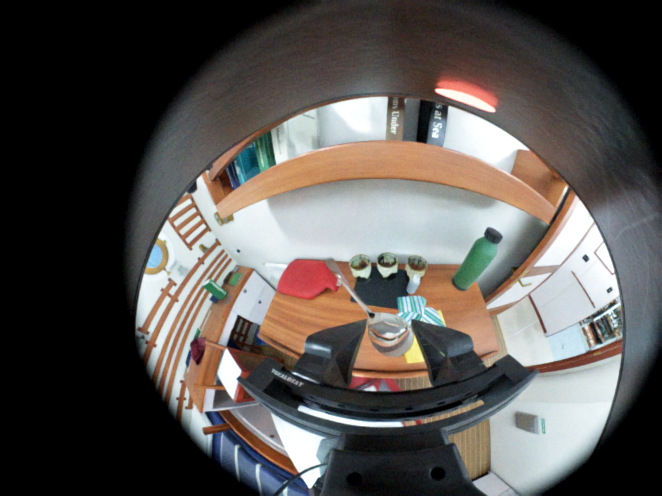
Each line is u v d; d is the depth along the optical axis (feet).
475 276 1.262
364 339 1.026
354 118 0.545
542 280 1.863
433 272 1.757
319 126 0.526
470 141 0.677
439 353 0.255
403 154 0.359
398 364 0.864
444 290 1.535
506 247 1.662
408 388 2.164
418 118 0.543
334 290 1.292
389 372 0.767
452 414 1.325
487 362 2.519
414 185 1.050
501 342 2.974
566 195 0.673
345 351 0.244
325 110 0.422
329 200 1.101
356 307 1.283
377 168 0.396
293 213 1.136
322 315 1.137
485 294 3.127
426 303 1.389
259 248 1.496
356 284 1.507
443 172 0.406
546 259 1.142
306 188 0.952
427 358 0.242
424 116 0.398
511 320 3.597
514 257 1.876
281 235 1.352
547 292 3.132
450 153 0.344
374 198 1.137
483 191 0.447
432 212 1.265
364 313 1.242
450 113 0.509
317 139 0.561
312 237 1.442
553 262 1.251
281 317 0.961
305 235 1.406
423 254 1.744
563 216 0.532
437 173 0.411
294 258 1.747
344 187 1.021
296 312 1.076
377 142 0.320
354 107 0.465
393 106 0.292
